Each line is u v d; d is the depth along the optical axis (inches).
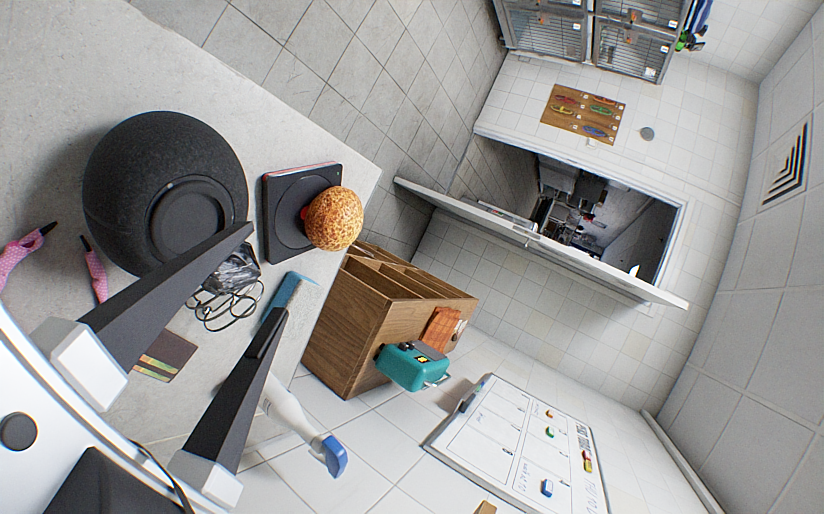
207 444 3.44
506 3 82.47
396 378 31.63
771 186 54.87
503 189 184.72
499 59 112.21
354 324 33.54
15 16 4.33
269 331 5.30
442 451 29.77
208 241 4.17
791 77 49.13
